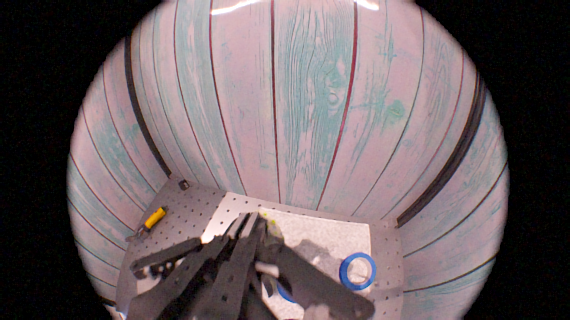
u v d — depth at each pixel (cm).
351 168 26.7
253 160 32.1
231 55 13.6
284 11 6.7
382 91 13.5
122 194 22.6
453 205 12.6
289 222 39.0
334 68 13.5
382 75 11.5
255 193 43.2
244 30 9.7
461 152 9.1
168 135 31.4
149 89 16.8
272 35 10.7
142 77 12.1
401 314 13.0
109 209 14.2
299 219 39.7
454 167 12.2
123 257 16.2
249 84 18.1
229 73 16.5
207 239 33.7
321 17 6.9
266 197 43.3
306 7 5.6
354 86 14.7
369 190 29.9
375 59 10.0
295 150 27.1
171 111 23.8
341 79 14.6
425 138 15.0
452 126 9.1
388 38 5.9
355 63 11.8
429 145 15.4
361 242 33.4
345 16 5.6
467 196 7.9
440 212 17.1
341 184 31.0
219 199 44.7
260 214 11.4
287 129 23.8
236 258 5.2
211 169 39.5
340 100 17.3
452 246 9.3
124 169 23.1
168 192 45.7
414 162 19.8
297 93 18.2
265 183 37.8
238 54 13.6
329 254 31.8
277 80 17.0
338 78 14.6
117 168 19.0
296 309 21.4
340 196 34.3
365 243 33.0
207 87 18.8
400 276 23.1
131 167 27.1
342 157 25.4
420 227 24.1
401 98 12.7
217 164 36.7
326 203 38.1
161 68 12.6
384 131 18.4
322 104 18.6
